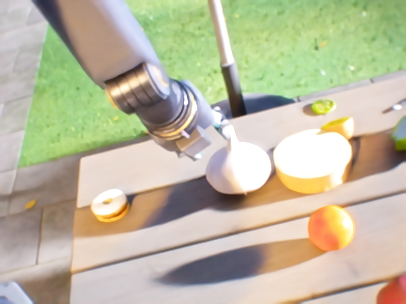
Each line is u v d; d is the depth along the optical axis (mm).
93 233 987
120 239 961
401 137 930
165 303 841
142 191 1048
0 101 3050
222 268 866
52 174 2456
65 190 2353
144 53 566
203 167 1054
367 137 1014
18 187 2441
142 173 1081
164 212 987
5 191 2437
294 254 855
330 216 810
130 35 549
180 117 659
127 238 959
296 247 864
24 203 2350
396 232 843
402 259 805
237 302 813
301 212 915
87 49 551
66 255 2065
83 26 536
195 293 842
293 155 969
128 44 553
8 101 3037
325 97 1130
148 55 571
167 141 692
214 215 954
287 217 916
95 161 1143
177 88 646
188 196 1003
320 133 996
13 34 3691
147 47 571
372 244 836
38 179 2452
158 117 637
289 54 2730
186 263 889
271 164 1017
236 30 3039
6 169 2562
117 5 534
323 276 814
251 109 2338
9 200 2390
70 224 2186
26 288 1988
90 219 1016
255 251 876
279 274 833
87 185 1091
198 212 968
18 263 2090
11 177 2504
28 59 3360
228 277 850
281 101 2347
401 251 816
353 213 889
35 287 1982
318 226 812
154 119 638
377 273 797
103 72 571
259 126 1108
